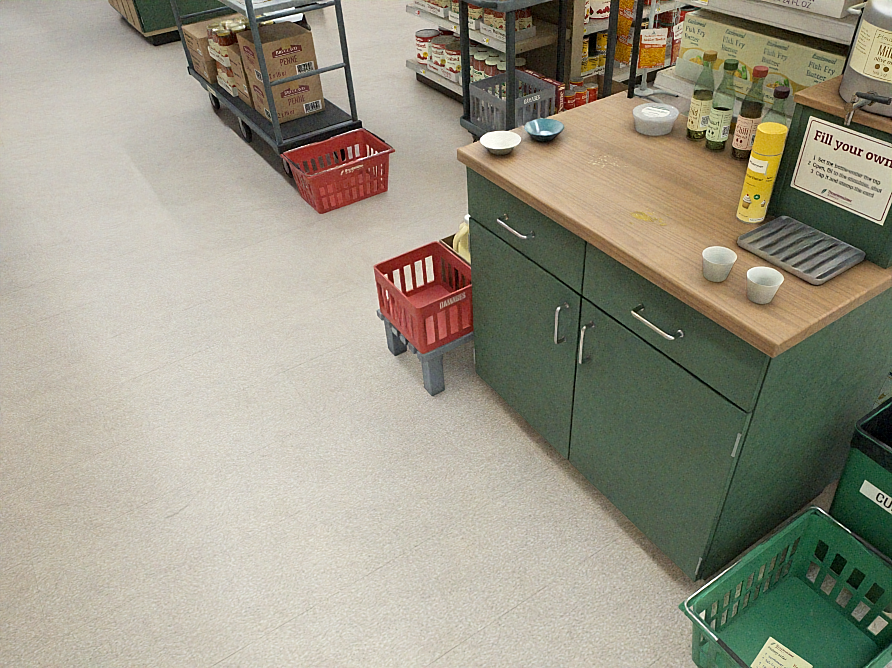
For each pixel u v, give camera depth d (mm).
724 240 1451
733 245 1435
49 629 1851
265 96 3592
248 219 3447
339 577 1916
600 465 1904
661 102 4094
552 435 2074
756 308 1276
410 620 1809
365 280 2988
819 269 1328
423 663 1722
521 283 1878
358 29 5715
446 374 2510
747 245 1409
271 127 3642
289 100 3635
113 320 2878
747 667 1437
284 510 2098
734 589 1658
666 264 1398
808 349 1341
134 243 3338
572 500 2063
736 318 1259
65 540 2063
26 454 2336
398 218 3367
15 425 2444
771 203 1499
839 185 1355
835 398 1583
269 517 2082
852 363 1522
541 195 1640
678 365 1469
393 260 2404
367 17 5959
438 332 2282
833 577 1736
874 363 1605
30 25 6412
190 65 4429
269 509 2104
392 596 1863
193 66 4442
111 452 2320
